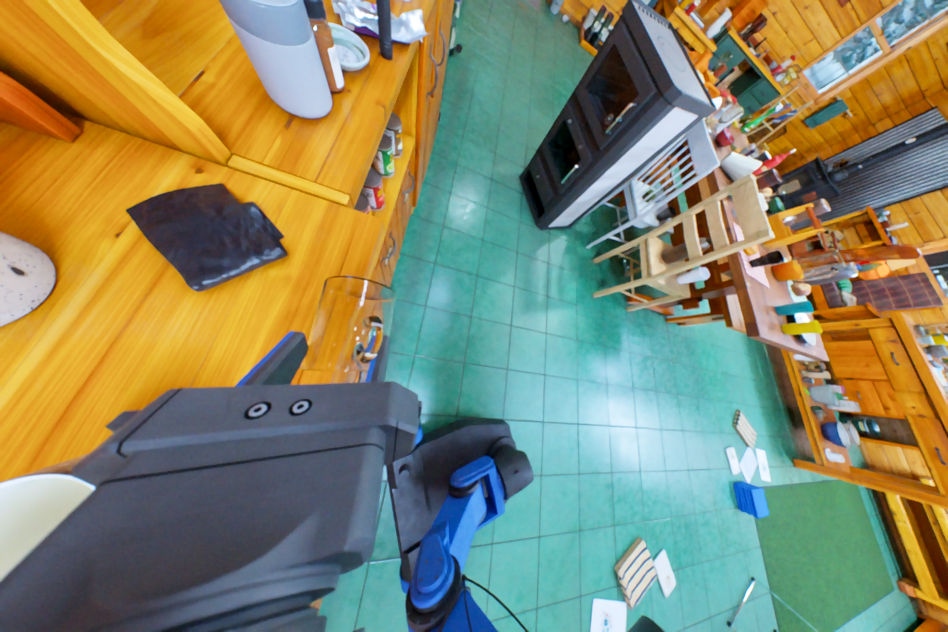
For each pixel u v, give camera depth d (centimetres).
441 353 119.6
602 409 152.0
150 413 7.4
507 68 211.2
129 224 22.7
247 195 27.3
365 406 9.7
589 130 117.6
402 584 79.1
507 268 151.1
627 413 159.8
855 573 222.1
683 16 246.9
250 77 31.0
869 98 327.2
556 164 140.5
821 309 319.1
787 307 115.6
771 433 228.6
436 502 87.6
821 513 225.9
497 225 157.2
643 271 144.5
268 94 30.1
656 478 155.1
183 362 21.7
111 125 24.1
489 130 179.2
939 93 309.9
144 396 20.3
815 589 191.2
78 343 19.6
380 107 38.1
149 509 5.9
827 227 374.4
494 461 89.4
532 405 132.5
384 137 66.2
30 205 20.5
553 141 145.6
